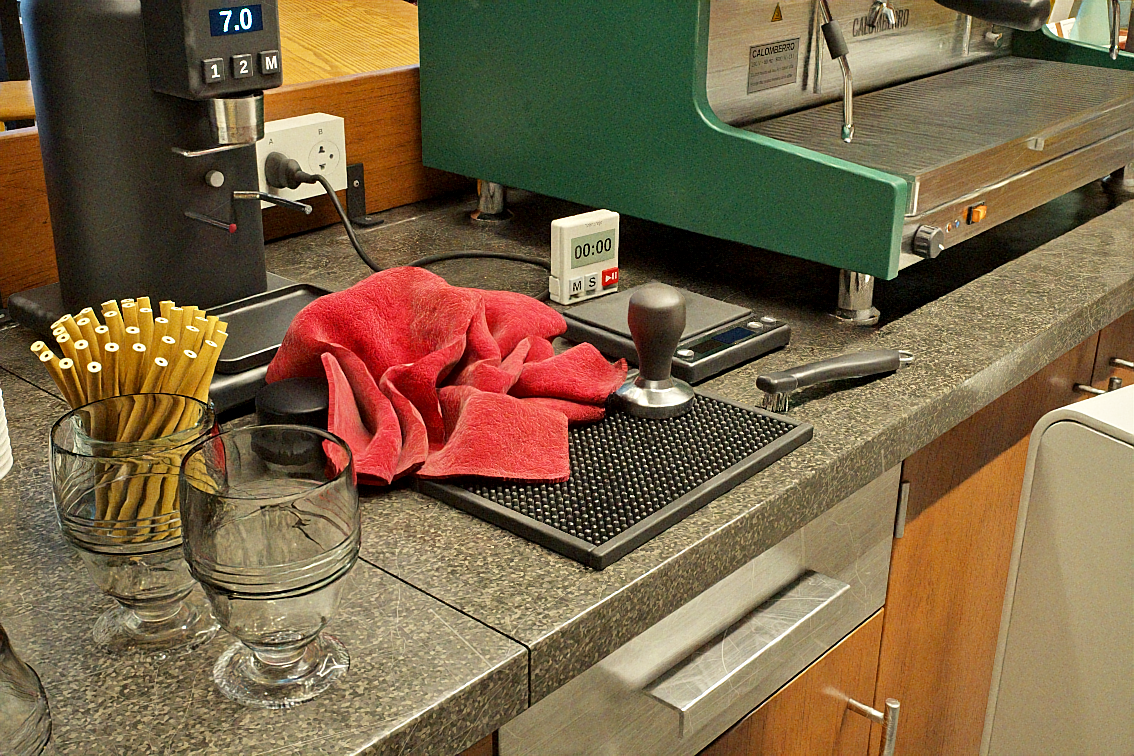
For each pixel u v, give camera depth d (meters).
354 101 1.399
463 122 1.354
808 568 0.988
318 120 1.333
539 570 0.778
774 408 0.978
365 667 0.688
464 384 0.909
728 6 1.199
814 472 0.900
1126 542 1.082
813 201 1.104
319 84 1.360
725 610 0.909
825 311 1.169
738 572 0.908
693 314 1.106
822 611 0.945
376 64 1.948
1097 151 1.368
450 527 0.824
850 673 1.099
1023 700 1.212
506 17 1.274
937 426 1.033
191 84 0.936
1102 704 1.137
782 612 0.937
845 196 1.083
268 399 0.878
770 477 0.890
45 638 0.710
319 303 0.918
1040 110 1.338
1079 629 1.141
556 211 1.479
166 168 0.999
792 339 1.125
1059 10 2.643
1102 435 1.081
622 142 1.222
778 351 1.099
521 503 0.830
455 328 0.904
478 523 0.829
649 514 0.824
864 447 0.946
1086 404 1.111
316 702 0.661
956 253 1.350
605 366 0.962
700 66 1.150
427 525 0.826
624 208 1.244
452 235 1.391
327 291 1.087
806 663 1.029
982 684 1.360
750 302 1.209
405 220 1.442
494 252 1.320
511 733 0.758
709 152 1.160
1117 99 1.393
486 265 1.300
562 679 0.737
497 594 0.754
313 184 1.339
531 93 1.280
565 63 1.241
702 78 1.157
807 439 0.938
